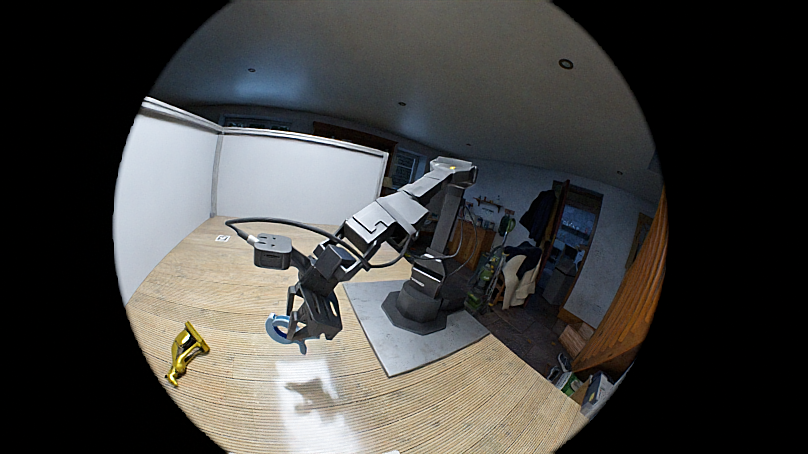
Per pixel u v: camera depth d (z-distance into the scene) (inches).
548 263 204.34
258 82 55.69
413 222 10.36
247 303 15.60
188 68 22.06
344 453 5.31
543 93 31.75
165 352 4.59
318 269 8.85
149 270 9.44
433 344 16.70
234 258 22.05
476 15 16.65
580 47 9.19
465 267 137.38
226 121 90.69
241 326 12.53
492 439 6.19
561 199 79.49
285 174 39.98
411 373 13.36
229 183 33.74
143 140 5.70
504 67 30.01
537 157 84.92
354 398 10.00
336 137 124.48
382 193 141.80
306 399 8.73
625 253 44.55
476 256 129.15
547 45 15.05
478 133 88.53
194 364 6.09
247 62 36.49
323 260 8.89
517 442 5.09
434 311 19.58
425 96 63.72
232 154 31.97
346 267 9.07
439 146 149.33
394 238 11.37
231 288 16.44
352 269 9.04
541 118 45.08
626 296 22.45
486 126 74.96
